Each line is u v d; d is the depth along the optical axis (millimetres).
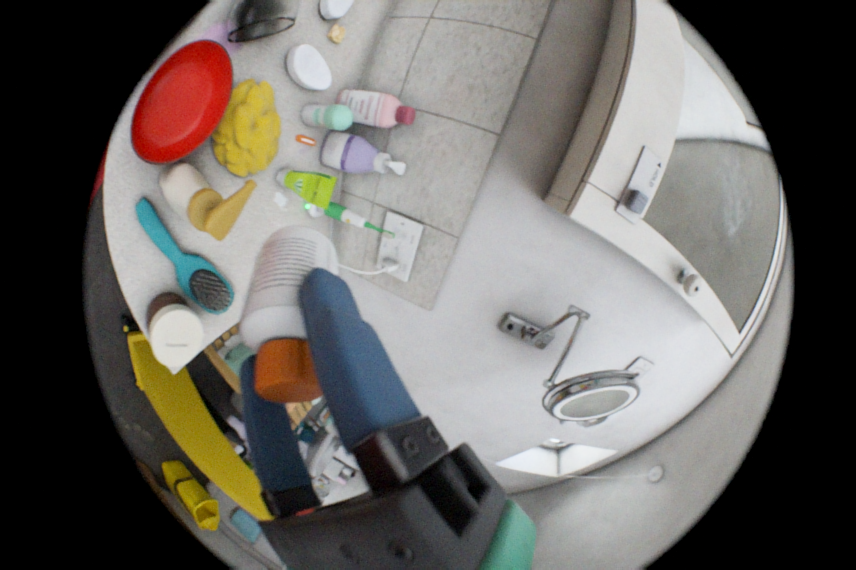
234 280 264
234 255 250
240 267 270
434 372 640
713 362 300
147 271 100
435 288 482
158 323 104
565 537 498
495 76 259
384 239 451
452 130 323
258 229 281
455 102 299
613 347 416
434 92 298
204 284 191
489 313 479
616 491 507
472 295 471
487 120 300
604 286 367
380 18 219
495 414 664
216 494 508
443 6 199
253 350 64
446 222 405
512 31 204
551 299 417
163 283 131
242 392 57
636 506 318
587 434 599
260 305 58
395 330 602
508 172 337
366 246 488
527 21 183
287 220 337
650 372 407
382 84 309
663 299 325
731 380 231
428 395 718
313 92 239
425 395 724
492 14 192
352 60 256
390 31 246
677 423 445
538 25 182
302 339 67
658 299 330
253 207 254
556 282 398
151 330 95
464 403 679
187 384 388
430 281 477
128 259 64
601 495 571
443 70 274
